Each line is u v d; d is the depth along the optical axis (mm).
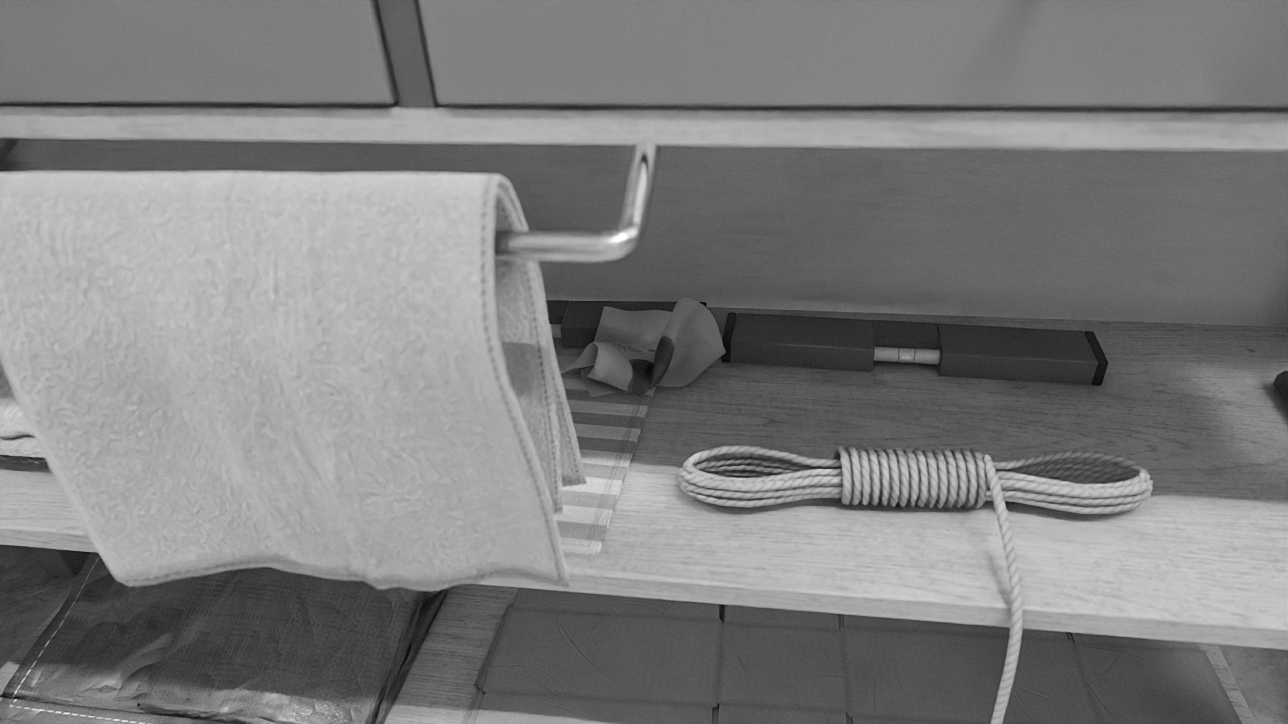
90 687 805
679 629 841
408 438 370
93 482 401
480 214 323
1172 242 713
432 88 361
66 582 1076
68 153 809
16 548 1131
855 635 827
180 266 346
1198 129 328
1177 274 728
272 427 374
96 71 373
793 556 518
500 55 345
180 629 839
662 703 771
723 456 560
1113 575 496
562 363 712
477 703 782
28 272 358
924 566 507
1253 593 481
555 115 359
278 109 375
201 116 382
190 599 859
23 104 395
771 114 347
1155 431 608
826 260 765
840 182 722
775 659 807
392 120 370
